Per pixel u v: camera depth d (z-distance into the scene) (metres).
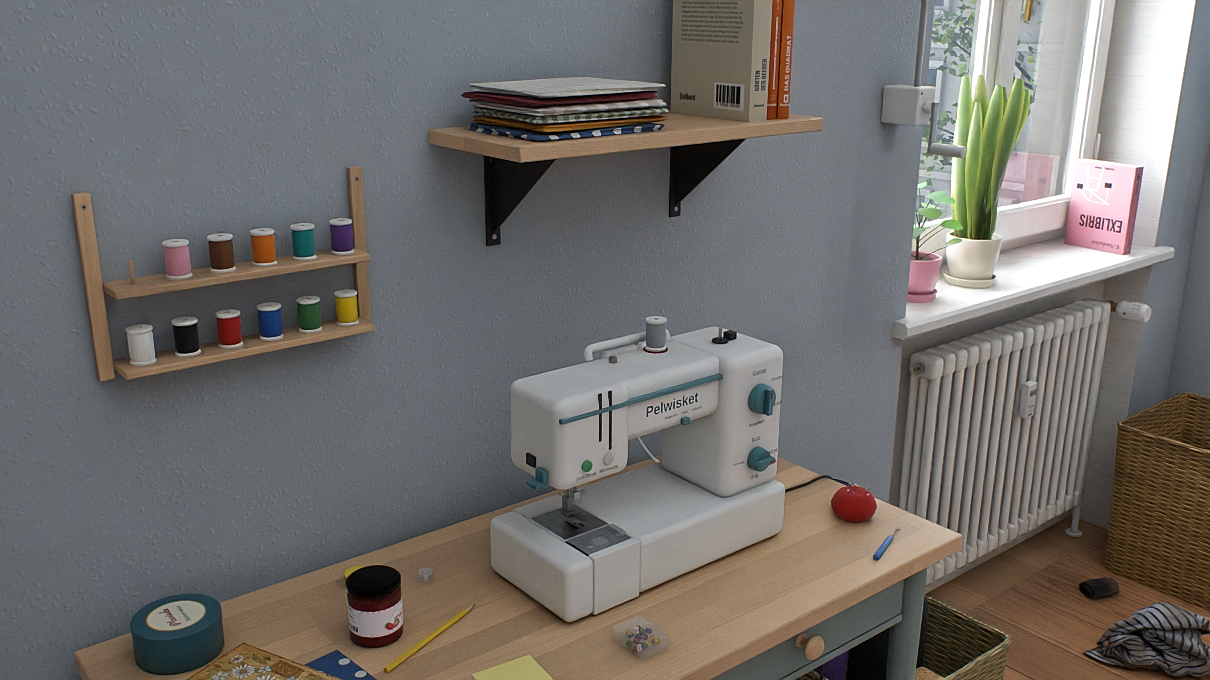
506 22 1.520
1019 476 2.834
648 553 1.422
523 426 1.374
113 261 1.265
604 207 1.711
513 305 1.644
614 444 1.378
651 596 1.439
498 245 1.601
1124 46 2.930
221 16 1.277
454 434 1.632
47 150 1.195
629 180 1.731
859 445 2.308
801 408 2.152
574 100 1.388
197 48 1.268
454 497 1.660
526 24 1.542
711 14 1.603
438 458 1.624
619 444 1.384
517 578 1.436
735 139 1.550
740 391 1.485
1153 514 2.854
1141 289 3.015
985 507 2.764
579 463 1.347
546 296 1.680
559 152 1.358
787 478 1.793
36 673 1.323
